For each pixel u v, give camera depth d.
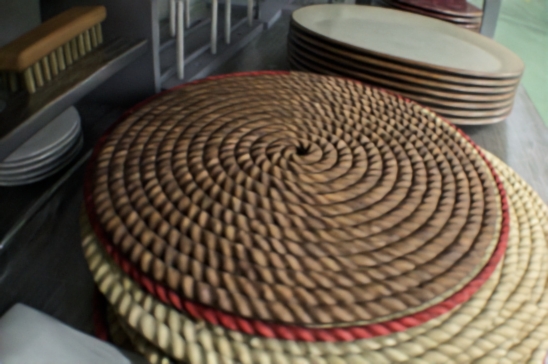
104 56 0.393
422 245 0.261
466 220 0.283
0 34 0.443
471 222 0.281
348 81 0.462
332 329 0.214
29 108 0.303
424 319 0.221
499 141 0.496
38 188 0.368
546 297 0.268
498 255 0.263
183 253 0.245
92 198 0.286
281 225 0.270
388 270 0.241
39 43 0.319
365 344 0.217
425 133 0.383
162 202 0.279
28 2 0.475
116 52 0.402
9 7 0.443
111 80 0.484
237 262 0.241
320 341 0.213
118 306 0.225
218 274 0.233
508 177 0.370
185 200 0.283
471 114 0.476
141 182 0.297
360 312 0.216
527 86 1.128
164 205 0.277
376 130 0.378
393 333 0.223
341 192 0.300
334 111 0.402
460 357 0.215
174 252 0.245
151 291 0.229
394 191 0.305
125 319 0.220
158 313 0.224
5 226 0.323
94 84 0.365
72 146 0.394
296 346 0.214
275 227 0.267
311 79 0.458
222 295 0.221
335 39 0.479
